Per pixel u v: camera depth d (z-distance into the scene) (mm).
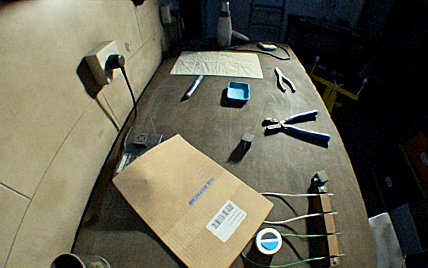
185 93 582
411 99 1761
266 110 526
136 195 318
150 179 334
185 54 787
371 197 1113
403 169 1040
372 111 1836
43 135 224
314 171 386
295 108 535
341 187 354
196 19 1650
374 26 1322
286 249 279
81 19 263
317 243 280
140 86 591
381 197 1020
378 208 1042
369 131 1599
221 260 269
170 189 349
